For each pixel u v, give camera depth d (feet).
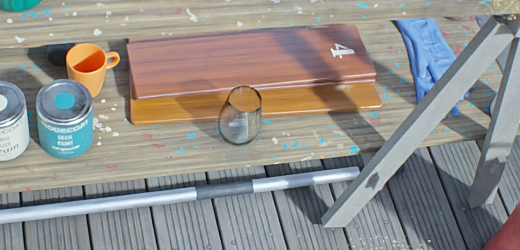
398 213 6.631
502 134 5.816
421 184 6.822
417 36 6.485
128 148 5.523
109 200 6.160
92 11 3.866
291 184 6.525
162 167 5.478
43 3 3.850
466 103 6.232
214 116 5.733
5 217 5.946
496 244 6.094
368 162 5.957
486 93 6.327
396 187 6.765
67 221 6.113
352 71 6.047
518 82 5.286
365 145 5.846
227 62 5.911
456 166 6.987
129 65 5.788
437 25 6.639
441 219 6.647
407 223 6.576
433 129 6.030
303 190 6.609
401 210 6.640
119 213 6.224
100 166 5.406
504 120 5.655
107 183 6.361
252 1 4.064
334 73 6.008
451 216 6.680
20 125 5.131
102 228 6.127
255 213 6.413
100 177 5.360
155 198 6.241
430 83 6.259
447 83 5.101
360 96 6.044
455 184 6.874
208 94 5.794
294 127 5.842
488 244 6.331
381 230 6.497
